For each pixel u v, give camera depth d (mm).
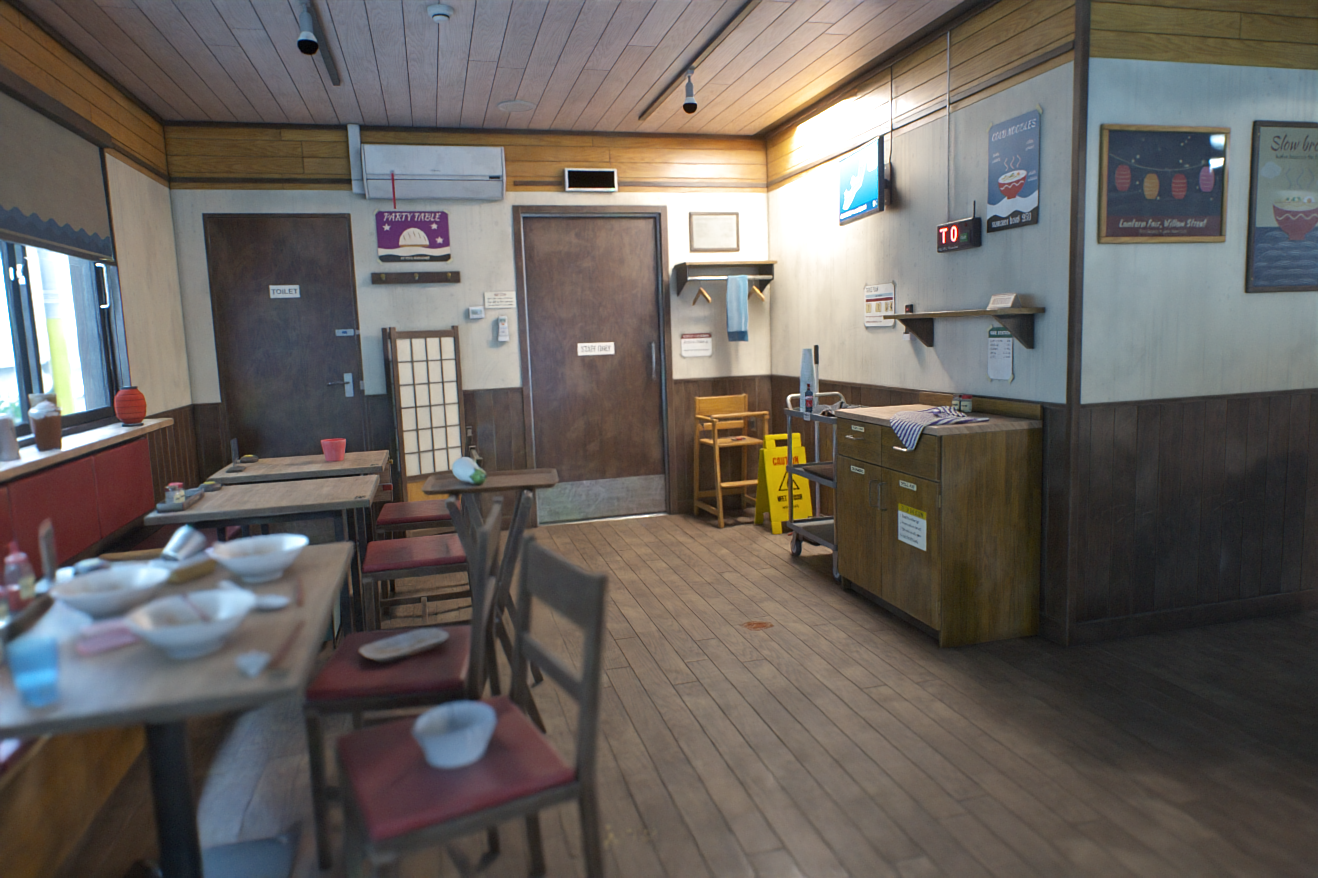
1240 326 3237
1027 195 3226
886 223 4233
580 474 5604
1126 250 3064
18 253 3028
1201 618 3337
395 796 1486
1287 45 3150
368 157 4801
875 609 3691
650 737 2603
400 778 1547
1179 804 2147
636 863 1988
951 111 3657
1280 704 2668
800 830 2095
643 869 1965
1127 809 2133
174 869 1773
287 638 1566
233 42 3530
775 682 2972
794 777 2342
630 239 5519
